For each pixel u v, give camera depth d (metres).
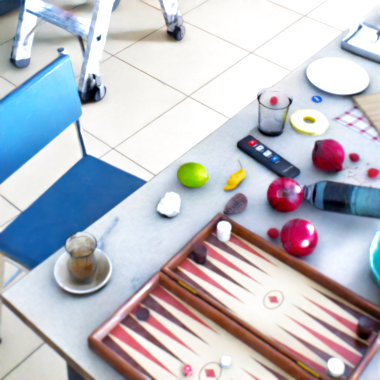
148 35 3.517
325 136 1.768
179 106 3.061
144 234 1.506
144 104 3.070
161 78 3.226
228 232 1.472
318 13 3.701
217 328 1.312
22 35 3.195
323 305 1.355
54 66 1.882
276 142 1.749
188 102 3.084
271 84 3.195
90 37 2.963
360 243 1.490
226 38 3.500
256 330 1.282
